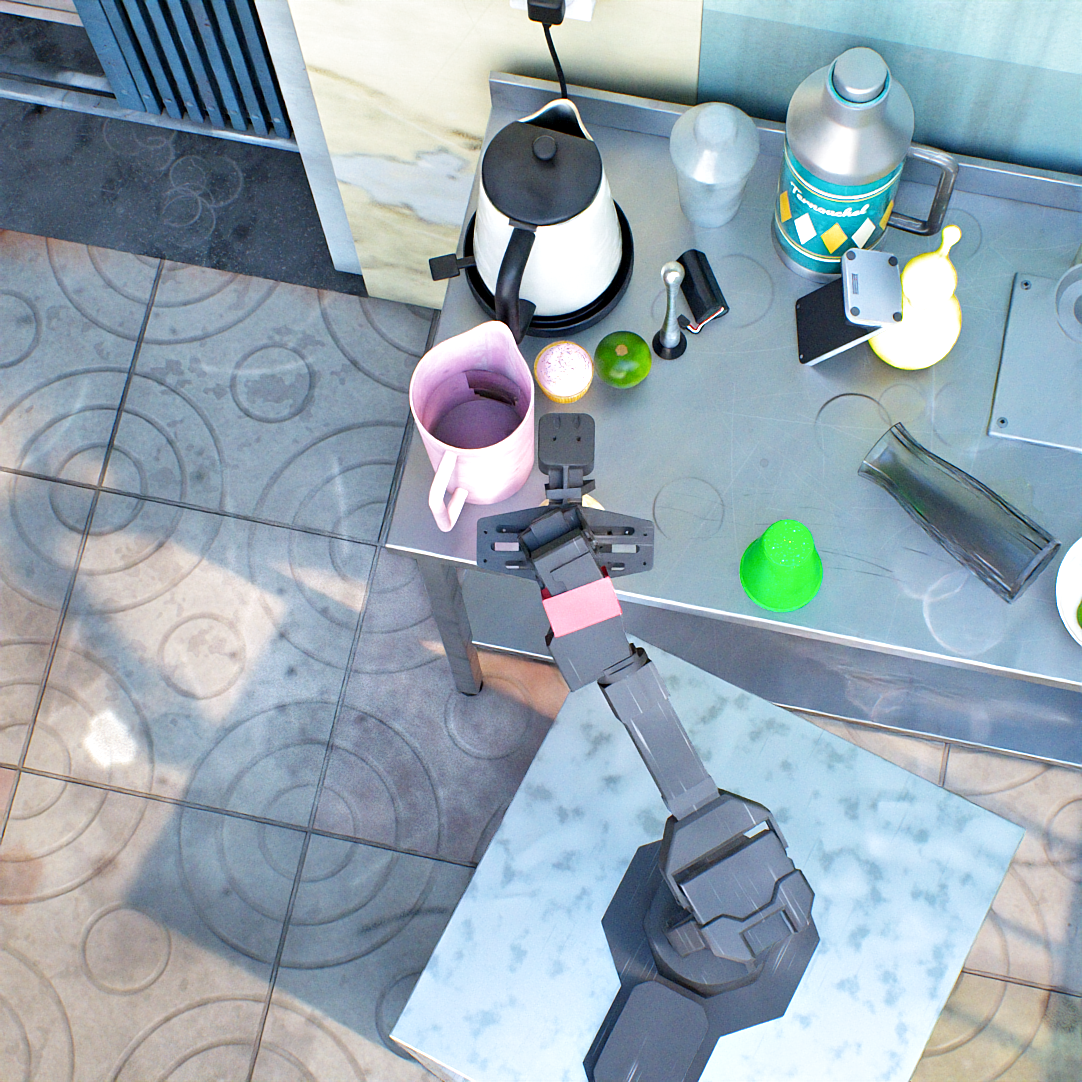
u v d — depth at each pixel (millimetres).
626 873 2346
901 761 3049
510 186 2248
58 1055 2980
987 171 2417
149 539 3172
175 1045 2978
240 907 3025
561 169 2250
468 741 3077
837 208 2271
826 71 2212
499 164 2256
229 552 3162
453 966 2335
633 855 2360
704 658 2871
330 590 3142
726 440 2402
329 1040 2973
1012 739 2830
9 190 3326
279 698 3102
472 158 2755
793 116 2212
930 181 2466
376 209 2962
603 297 2430
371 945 3006
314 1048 2971
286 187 3312
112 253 3294
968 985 2965
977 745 2830
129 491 3192
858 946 2327
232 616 3137
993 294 2437
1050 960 2971
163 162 3330
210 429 3214
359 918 3016
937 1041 2947
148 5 3018
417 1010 2324
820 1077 2292
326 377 3229
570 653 1853
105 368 3244
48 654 3131
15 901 3038
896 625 2340
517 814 2376
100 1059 2977
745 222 2470
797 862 2352
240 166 3324
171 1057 2974
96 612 3145
